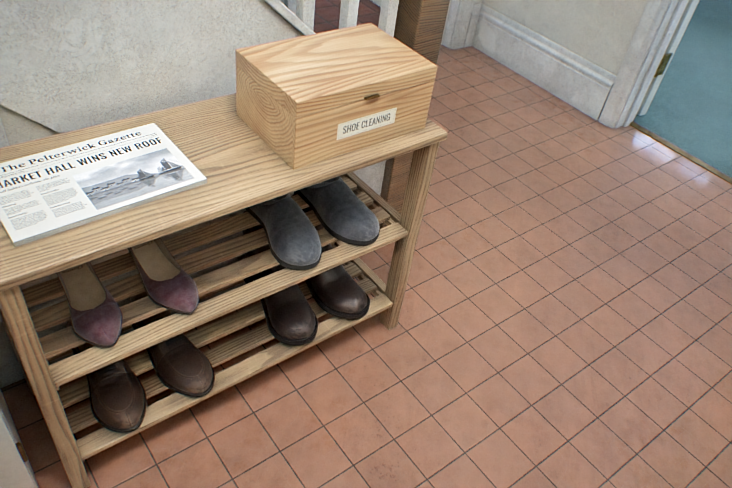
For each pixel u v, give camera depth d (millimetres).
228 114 1170
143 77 1124
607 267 1871
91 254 870
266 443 1318
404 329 1596
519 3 2680
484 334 1616
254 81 1070
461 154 2237
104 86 1090
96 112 1109
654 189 2217
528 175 2188
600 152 2362
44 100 1041
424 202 1329
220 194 993
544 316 1689
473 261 1820
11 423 1150
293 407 1389
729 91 2908
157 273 1173
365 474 1292
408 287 1710
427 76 1130
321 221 1347
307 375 1457
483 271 1793
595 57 2479
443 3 1432
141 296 1396
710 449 1438
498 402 1464
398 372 1494
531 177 2181
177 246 1251
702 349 1668
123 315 1107
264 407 1381
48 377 970
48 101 1046
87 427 1296
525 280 1786
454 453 1352
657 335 1687
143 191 963
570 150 2346
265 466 1280
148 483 1225
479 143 2307
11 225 875
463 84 2641
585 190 2161
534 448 1385
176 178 996
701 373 1605
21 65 986
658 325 1715
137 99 1143
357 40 1171
